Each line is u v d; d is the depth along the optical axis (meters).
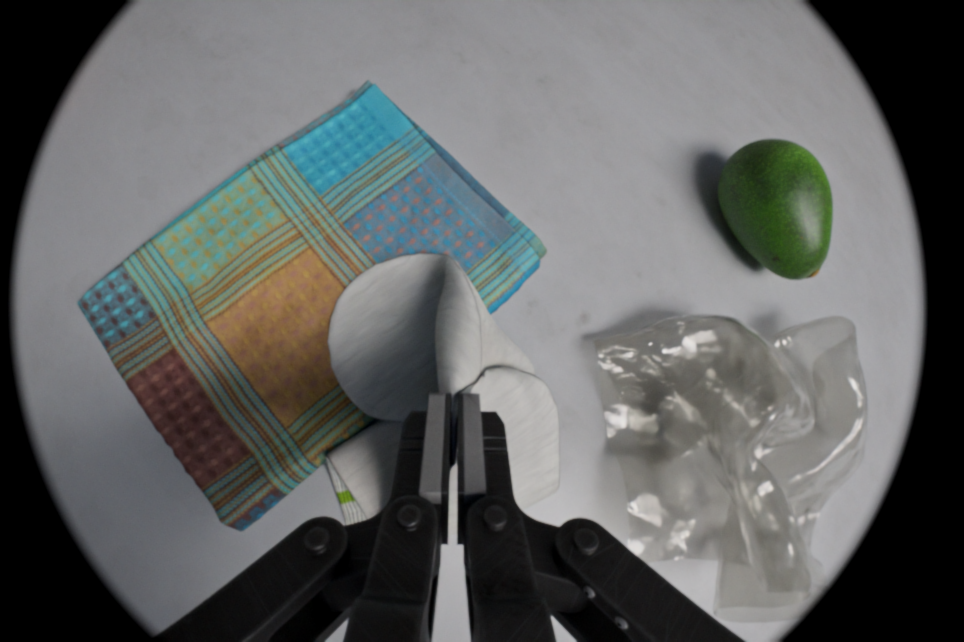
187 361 0.202
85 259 0.220
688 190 0.285
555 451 0.203
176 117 0.251
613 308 0.254
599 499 0.224
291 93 0.265
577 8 0.321
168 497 0.196
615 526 0.221
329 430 0.200
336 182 0.239
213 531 0.195
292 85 0.267
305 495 0.206
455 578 0.205
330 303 0.221
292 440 0.201
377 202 0.238
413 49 0.287
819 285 0.282
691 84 0.315
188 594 0.184
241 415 0.199
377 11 0.293
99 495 0.190
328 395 0.208
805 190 0.219
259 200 0.228
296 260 0.224
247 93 0.262
